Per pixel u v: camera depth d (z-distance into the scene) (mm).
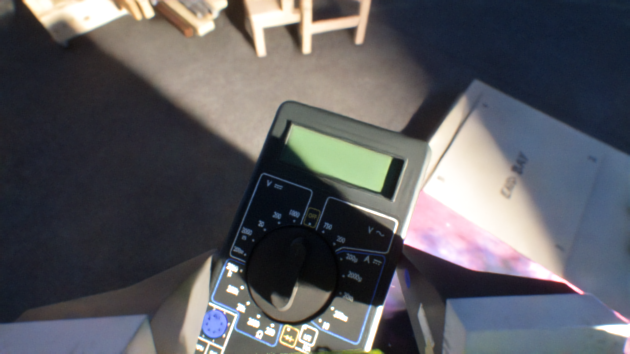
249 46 1595
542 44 1667
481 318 80
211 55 1558
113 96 1422
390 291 328
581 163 1191
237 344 129
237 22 1673
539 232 1062
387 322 314
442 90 1502
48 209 1174
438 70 1561
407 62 1580
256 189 141
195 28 1302
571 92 1520
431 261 118
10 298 1036
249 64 1539
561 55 1634
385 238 131
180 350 105
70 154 1282
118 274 1078
